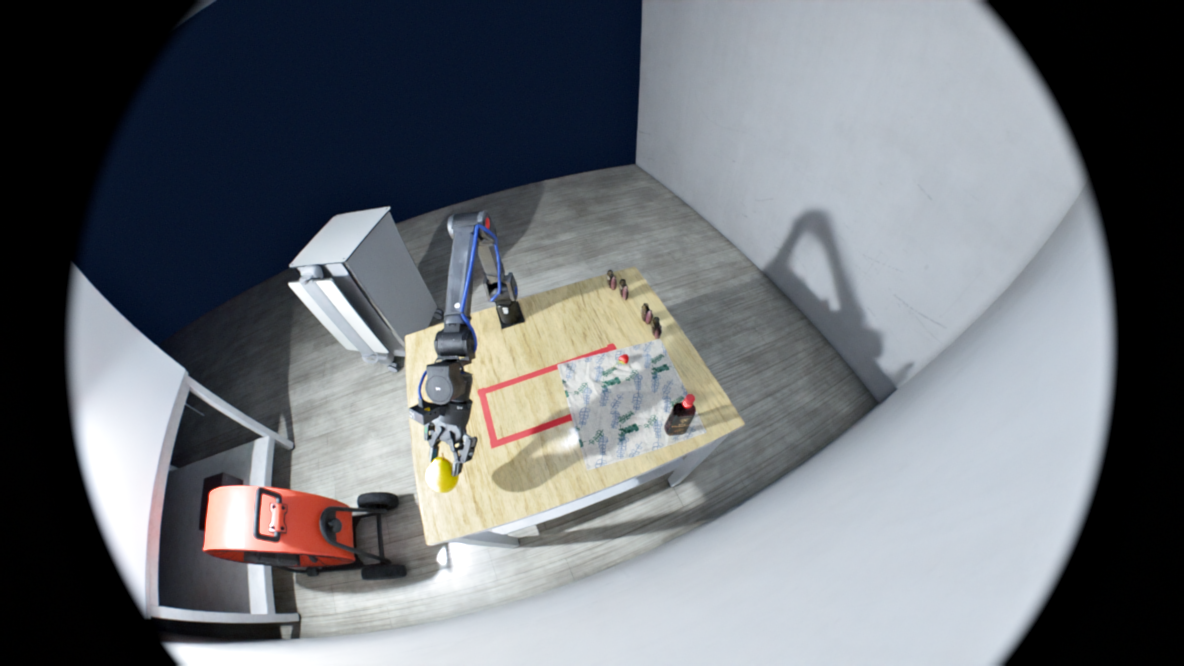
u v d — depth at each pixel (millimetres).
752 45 1465
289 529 748
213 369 1896
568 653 230
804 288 1981
